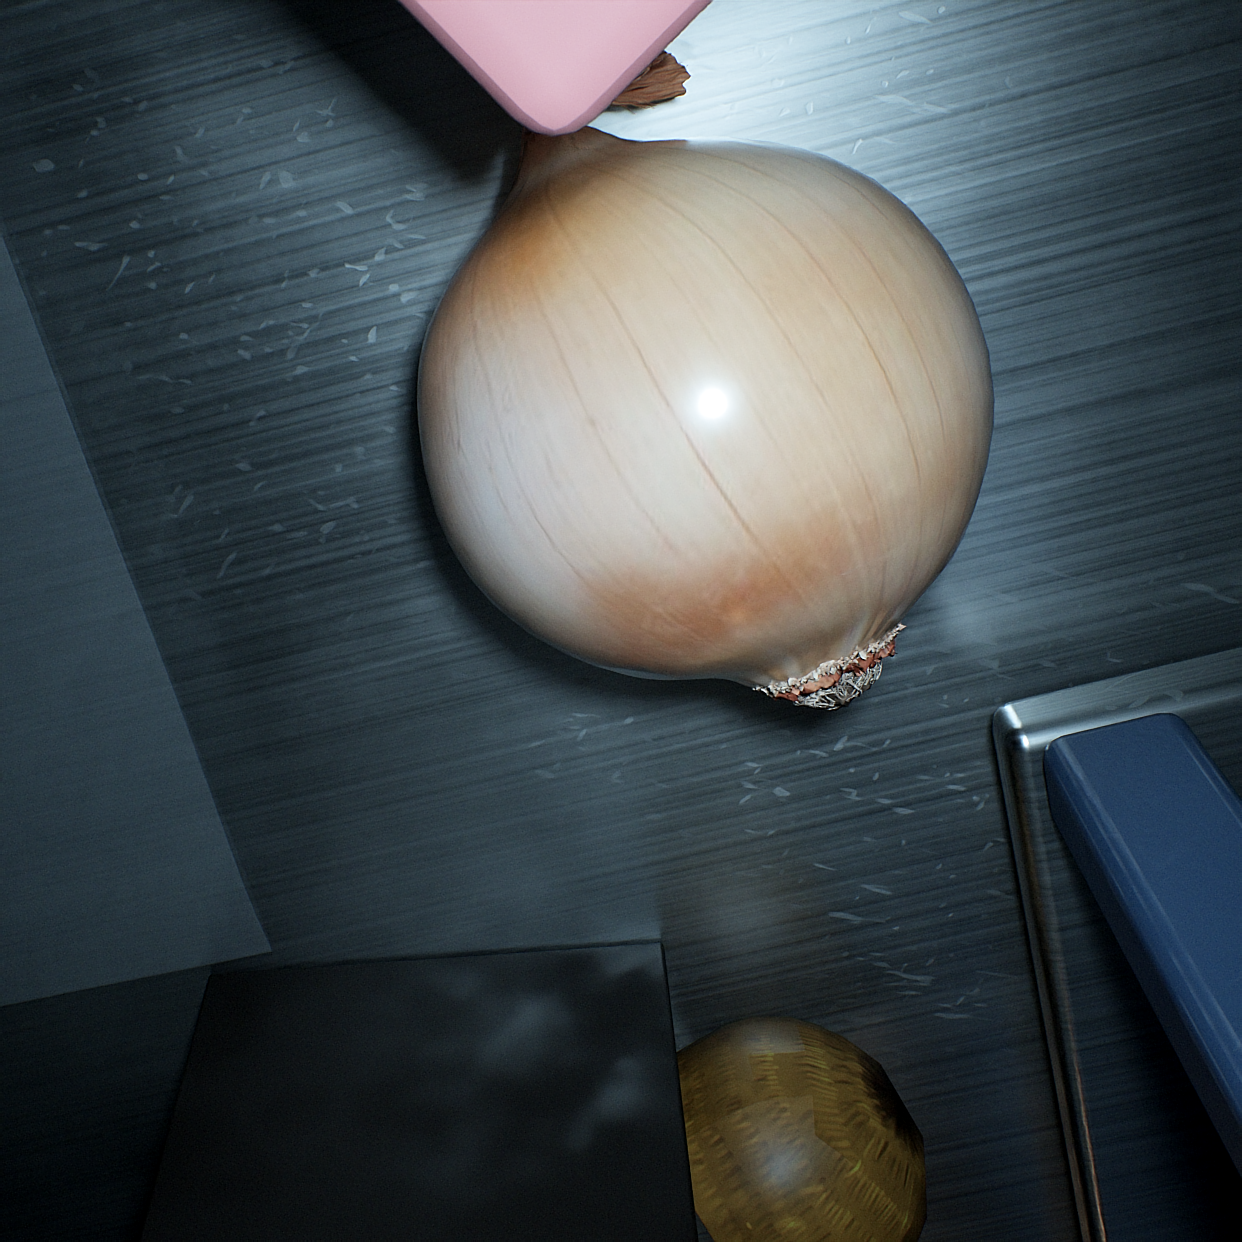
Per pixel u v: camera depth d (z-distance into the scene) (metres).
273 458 0.281
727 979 0.329
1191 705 0.277
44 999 0.327
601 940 0.325
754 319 0.199
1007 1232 0.360
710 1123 0.295
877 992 0.332
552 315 0.205
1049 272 0.271
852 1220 0.289
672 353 0.199
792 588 0.209
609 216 0.208
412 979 0.319
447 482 0.221
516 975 0.318
